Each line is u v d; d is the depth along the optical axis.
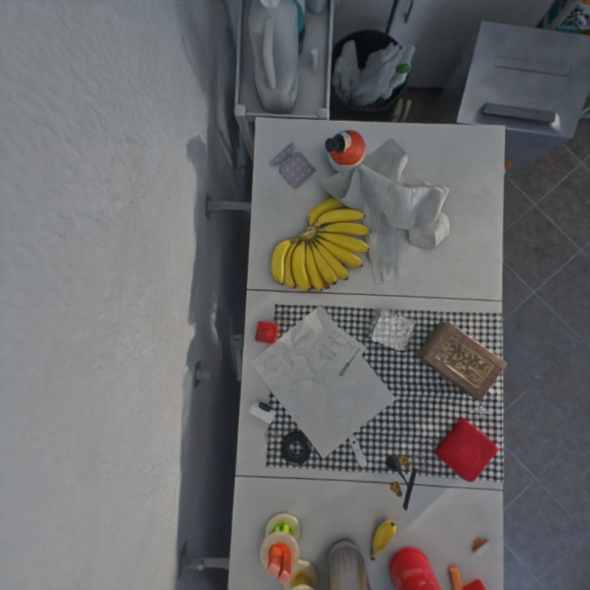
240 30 0.990
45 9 0.391
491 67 1.331
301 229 0.940
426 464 0.902
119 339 0.565
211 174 1.029
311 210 0.917
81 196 0.459
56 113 0.412
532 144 1.461
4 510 0.368
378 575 0.887
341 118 1.689
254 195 0.946
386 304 0.928
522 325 1.959
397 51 1.418
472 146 0.954
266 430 0.908
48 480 0.428
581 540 1.891
